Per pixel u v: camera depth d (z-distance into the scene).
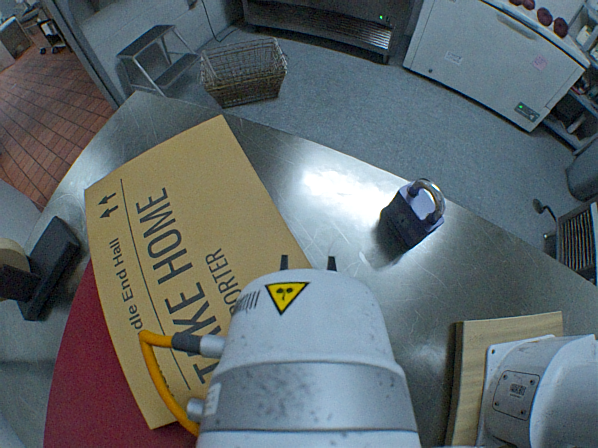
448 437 0.178
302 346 0.079
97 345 0.214
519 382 0.150
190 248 0.228
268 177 0.304
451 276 0.258
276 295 0.101
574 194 1.323
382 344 0.088
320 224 0.281
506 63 1.202
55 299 0.233
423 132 1.480
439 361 0.221
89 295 0.236
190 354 0.189
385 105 1.563
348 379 0.059
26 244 0.260
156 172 0.263
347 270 0.261
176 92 1.621
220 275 0.219
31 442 0.137
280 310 0.094
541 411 0.115
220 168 0.265
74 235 0.269
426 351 0.226
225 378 0.066
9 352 0.189
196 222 0.239
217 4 1.734
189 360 0.187
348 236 0.276
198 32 1.755
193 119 0.344
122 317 0.197
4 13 2.420
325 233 0.277
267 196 0.252
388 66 1.761
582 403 0.083
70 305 0.232
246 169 0.265
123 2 0.996
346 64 1.744
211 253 0.227
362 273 0.260
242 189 0.255
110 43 1.102
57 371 0.192
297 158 0.315
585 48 0.804
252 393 0.057
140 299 0.206
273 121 1.482
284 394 0.055
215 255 0.226
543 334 0.206
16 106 1.836
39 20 1.598
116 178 0.261
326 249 0.270
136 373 0.177
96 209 0.243
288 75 1.670
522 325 0.214
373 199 0.294
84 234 0.270
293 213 0.286
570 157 1.513
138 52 1.127
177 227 0.237
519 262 0.262
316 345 0.079
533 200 1.309
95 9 0.853
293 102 1.551
